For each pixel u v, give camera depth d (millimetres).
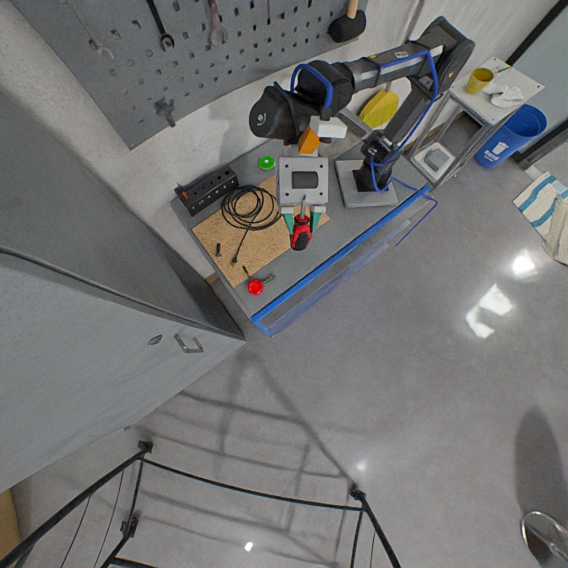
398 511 1239
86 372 366
